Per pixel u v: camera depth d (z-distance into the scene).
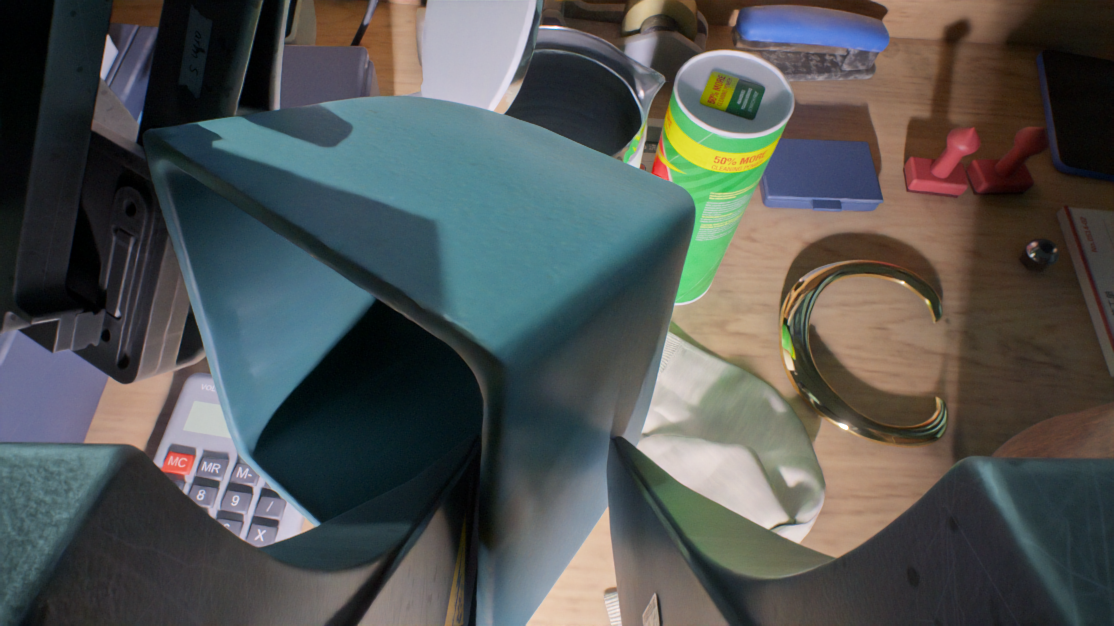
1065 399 0.505
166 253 0.144
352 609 0.059
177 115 0.144
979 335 0.528
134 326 0.154
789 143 0.593
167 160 0.122
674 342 0.511
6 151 0.130
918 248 0.565
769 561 0.067
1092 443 0.345
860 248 0.562
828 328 0.526
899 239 0.568
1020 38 0.680
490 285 0.096
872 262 0.543
